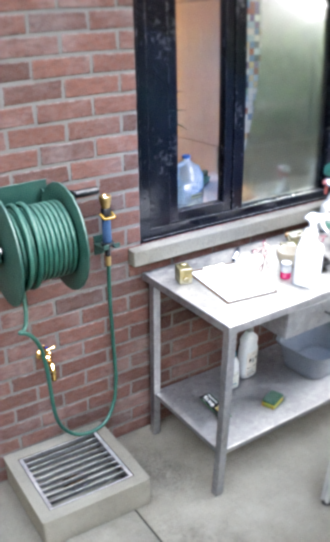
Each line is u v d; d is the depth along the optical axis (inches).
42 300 85.54
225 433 84.20
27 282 69.40
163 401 99.29
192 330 103.41
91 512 84.00
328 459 95.62
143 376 102.24
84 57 73.42
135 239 89.25
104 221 82.44
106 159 81.27
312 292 81.49
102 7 71.77
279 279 86.12
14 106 71.82
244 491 90.76
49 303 86.40
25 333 78.07
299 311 80.18
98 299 90.45
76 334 91.10
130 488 86.05
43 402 93.48
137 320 96.09
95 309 90.97
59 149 77.13
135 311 95.10
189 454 99.92
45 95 73.13
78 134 77.58
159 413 103.68
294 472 93.62
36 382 91.06
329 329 109.48
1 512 89.83
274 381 102.08
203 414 95.01
